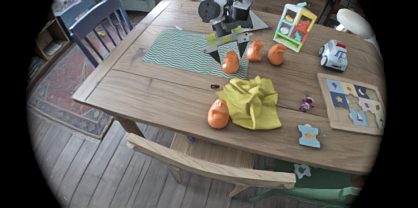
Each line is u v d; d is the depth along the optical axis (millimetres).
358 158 439
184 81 611
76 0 1864
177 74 632
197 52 708
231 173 307
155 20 874
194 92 581
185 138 783
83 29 684
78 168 1082
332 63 631
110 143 1211
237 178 320
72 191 981
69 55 1827
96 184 1029
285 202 993
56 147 1161
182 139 780
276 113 533
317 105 557
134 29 821
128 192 1015
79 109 1374
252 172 308
